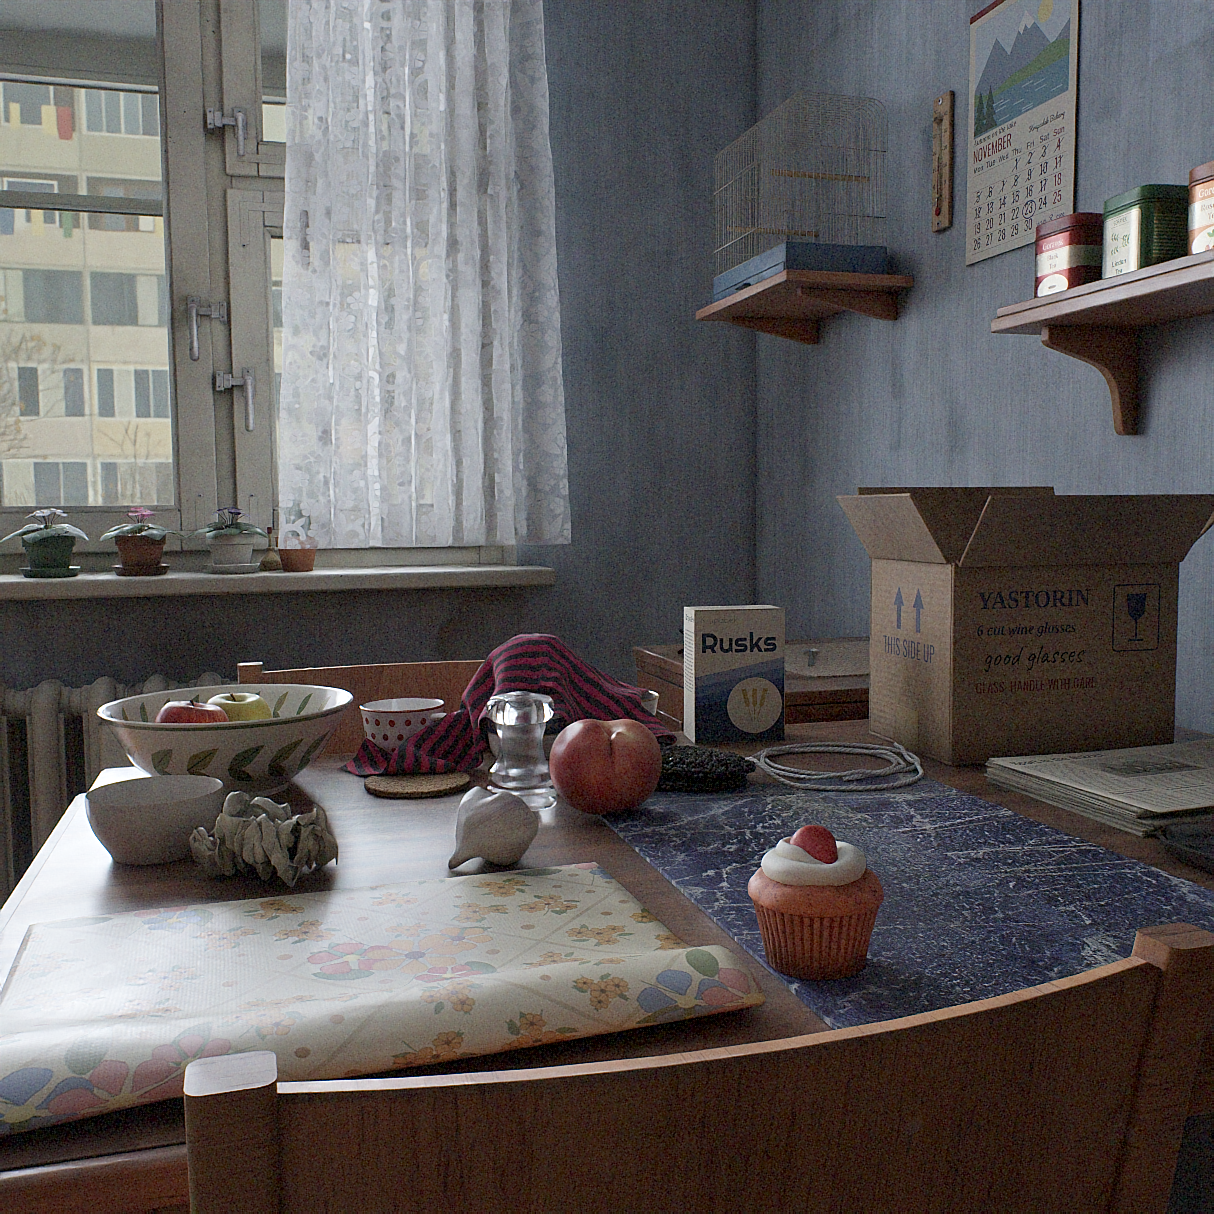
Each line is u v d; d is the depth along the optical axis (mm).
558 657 1215
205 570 2394
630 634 2570
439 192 2147
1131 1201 470
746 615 1302
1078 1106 442
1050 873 823
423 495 2173
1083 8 1552
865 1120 394
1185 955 440
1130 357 1468
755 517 2634
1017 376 1711
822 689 1490
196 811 874
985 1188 429
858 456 2173
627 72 2477
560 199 2456
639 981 593
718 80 2535
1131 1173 467
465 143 2148
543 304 2462
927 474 1950
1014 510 1121
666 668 1816
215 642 2325
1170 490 1430
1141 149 1459
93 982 643
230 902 777
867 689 1503
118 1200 472
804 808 1008
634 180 2498
